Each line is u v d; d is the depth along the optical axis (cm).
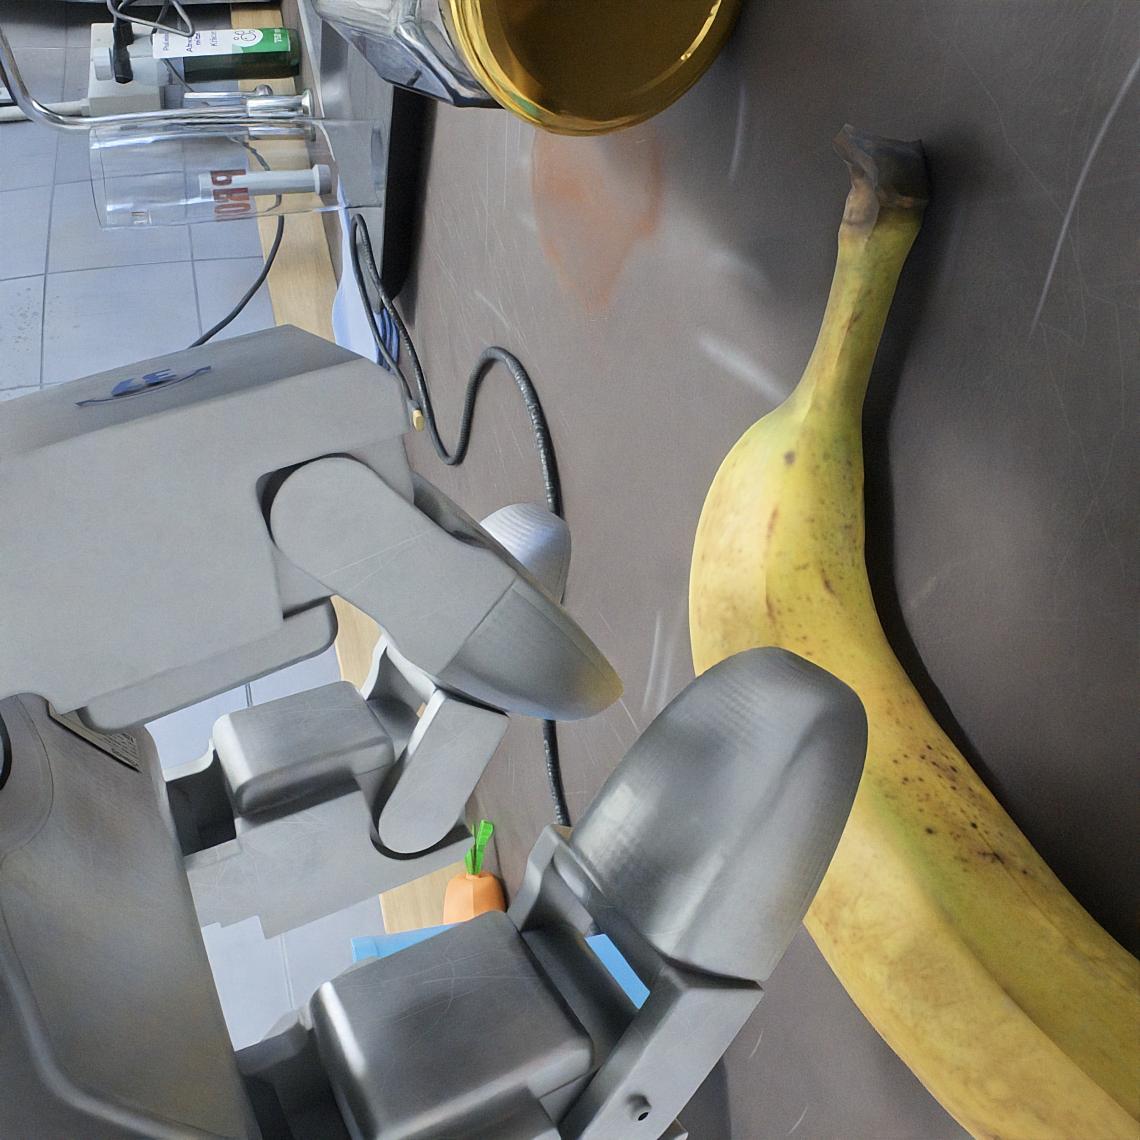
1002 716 12.9
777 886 7.9
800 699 8.1
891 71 12.6
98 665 6.7
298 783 11.9
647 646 25.4
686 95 18.8
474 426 41.5
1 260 81.4
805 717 8.0
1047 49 10.1
